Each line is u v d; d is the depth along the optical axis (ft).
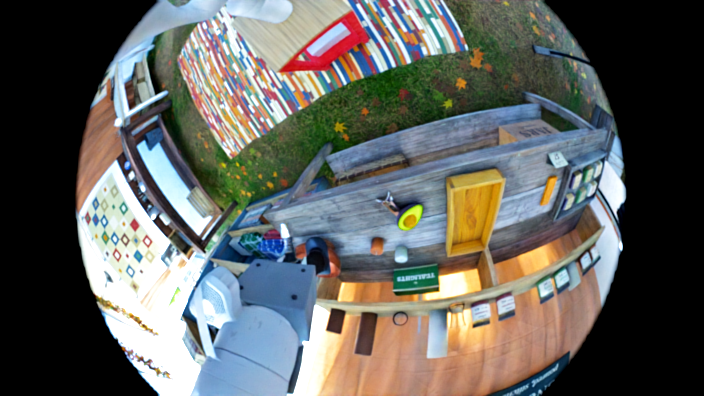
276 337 0.310
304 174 2.827
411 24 1.860
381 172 3.325
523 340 0.839
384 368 1.689
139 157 2.342
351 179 3.562
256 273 0.569
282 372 0.233
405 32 2.008
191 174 4.625
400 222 1.444
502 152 0.998
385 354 1.900
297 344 0.366
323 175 4.546
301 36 1.116
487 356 1.077
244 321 0.306
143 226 3.110
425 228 1.671
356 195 1.554
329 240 2.127
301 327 0.436
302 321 0.431
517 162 0.965
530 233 1.400
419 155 2.949
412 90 2.765
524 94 1.855
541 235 1.367
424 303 1.556
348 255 2.297
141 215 3.169
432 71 2.412
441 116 2.957
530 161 0.906
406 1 1.510
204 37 1.951
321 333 2.573
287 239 0.852
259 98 3.335
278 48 1.207
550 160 0.796
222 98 3.360
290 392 0.211
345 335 2.433
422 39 2.026
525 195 1.119
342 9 0.891
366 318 1.951
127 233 2.204
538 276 0.960
